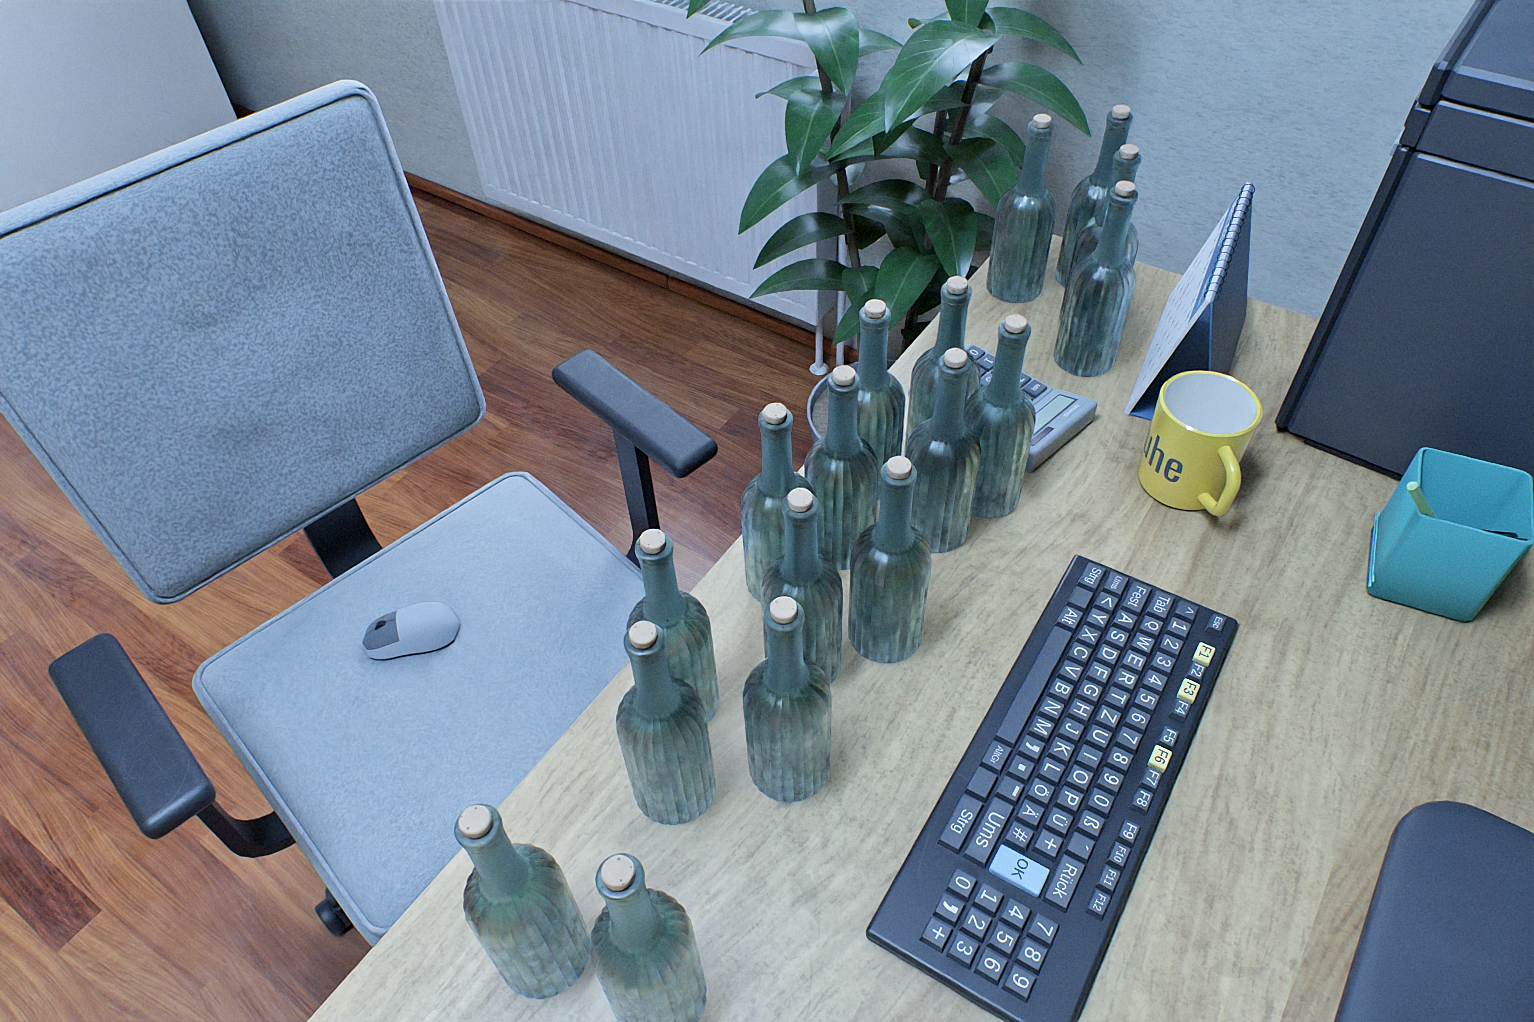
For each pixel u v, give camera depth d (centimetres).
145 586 110.7
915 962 67.2
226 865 151.8
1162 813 74.3
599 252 245.0
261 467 112.9
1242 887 70.7
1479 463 82.2
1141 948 68.3
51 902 149.1
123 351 97.8
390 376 117.8
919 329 155.3
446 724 113.0
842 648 84.5
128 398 99.7
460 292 241.5
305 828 106.9
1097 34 149.5
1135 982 66.9
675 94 189.5
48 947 144.9
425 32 232.8
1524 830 71.3
